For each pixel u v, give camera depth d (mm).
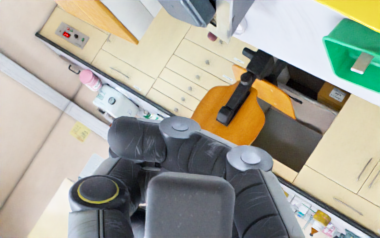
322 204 2472
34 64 3509
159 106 2915
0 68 3244
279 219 170
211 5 733
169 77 2955
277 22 881
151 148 206
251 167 193
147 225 83
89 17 1972
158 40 3036
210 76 2860
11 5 3118
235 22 809
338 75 817
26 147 3882
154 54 3025
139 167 229
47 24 3379
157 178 82
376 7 606
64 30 3305
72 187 204
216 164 198
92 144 3842
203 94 2852
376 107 2495
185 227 83
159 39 3035
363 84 793
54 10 3382
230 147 202
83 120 3842
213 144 201
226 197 83
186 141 203
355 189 2451
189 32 2970
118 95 3269
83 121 3840
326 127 3228
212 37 971
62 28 3315
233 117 2124
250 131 2127
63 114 3999
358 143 2491
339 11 621
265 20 905
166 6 757
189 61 2929
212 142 202
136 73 3043
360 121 2509
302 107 3312
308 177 2544
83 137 3883
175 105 2902
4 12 3106
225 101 2152
